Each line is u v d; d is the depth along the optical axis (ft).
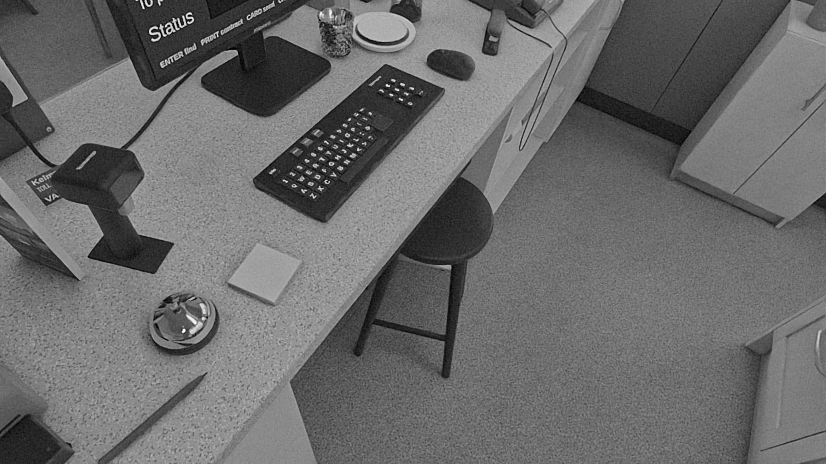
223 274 2.180
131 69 3.021
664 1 6.643
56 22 8.318
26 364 1.848
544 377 5.176
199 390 1.854
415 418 4.777
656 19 6.849
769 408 4.601
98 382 1.834
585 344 5.469
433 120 2.999
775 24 5.979
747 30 6.335
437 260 3.472
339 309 2.137
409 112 2.943
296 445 2.716
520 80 3.364
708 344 5.625
